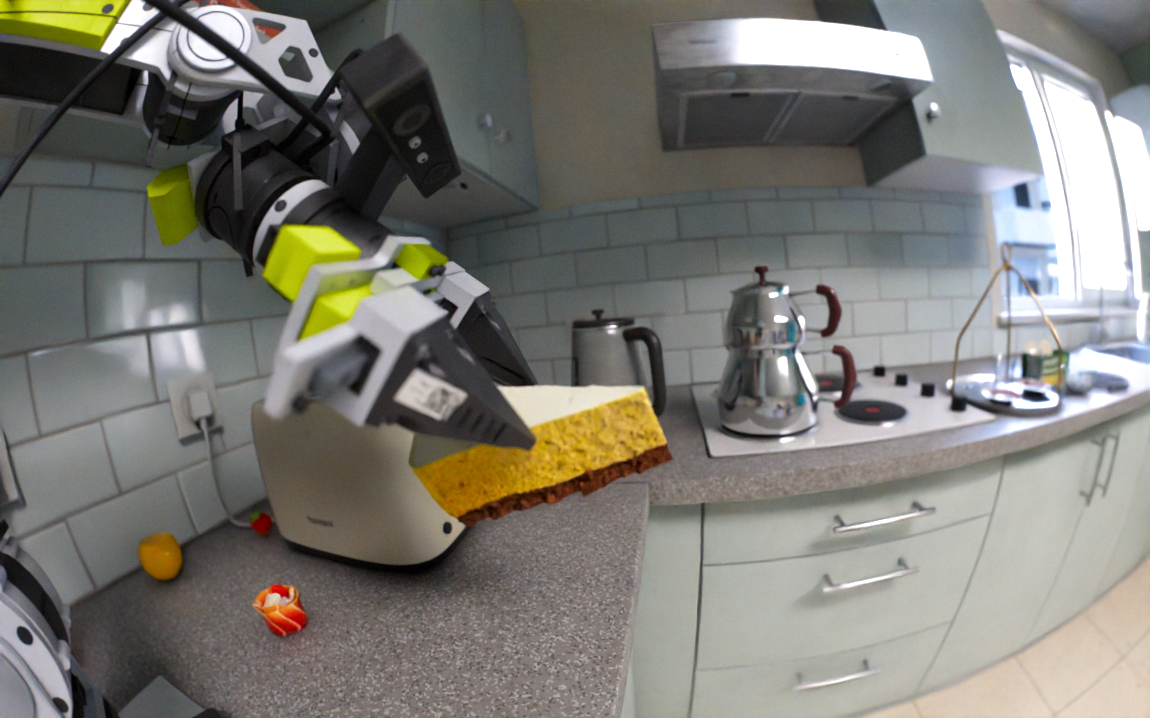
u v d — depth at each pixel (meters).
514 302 1.196
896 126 0.687
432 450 0.180
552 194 1.128
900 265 0.937
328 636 0.252
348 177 0.160
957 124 0.564
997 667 0.509
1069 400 0.413
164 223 0.125
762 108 0.729
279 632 0.235
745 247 1.036
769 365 0.614
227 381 0.478
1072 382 0.429
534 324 1.193
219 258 0.462
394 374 0.121
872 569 0.531
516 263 1.176
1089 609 0.386
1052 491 0.412
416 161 0.180
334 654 0.232
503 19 0.857
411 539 0.351
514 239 1.167
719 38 0.562
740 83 0.636
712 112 0.766
